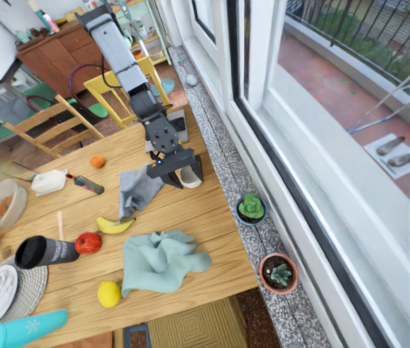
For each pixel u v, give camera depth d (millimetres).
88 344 633
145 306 439
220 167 322
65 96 2258
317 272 176
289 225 216
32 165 2020
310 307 203
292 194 190
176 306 425
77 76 2100
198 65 457
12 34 1839
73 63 1963
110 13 321
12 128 857
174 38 558
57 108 883
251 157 293
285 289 189
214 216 514
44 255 426
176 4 457
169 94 2052
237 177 305
